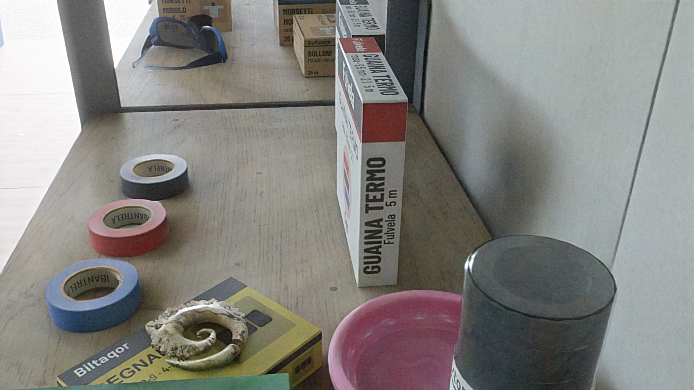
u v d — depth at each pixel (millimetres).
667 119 323
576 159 419
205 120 774
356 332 419
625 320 371
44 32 4952
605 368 396
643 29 339
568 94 426
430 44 762
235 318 400
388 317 437
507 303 237
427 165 679
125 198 608
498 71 549
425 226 573
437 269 517
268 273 508
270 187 631
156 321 402
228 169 663
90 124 758
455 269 517
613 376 387
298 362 399
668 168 324
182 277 502
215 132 744
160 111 815
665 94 323
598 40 385
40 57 4404
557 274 271
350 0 674
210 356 384
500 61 543
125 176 605
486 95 581
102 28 745
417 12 784
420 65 789
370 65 487
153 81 890
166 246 539
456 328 437
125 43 4723
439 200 614
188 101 827
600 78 385
